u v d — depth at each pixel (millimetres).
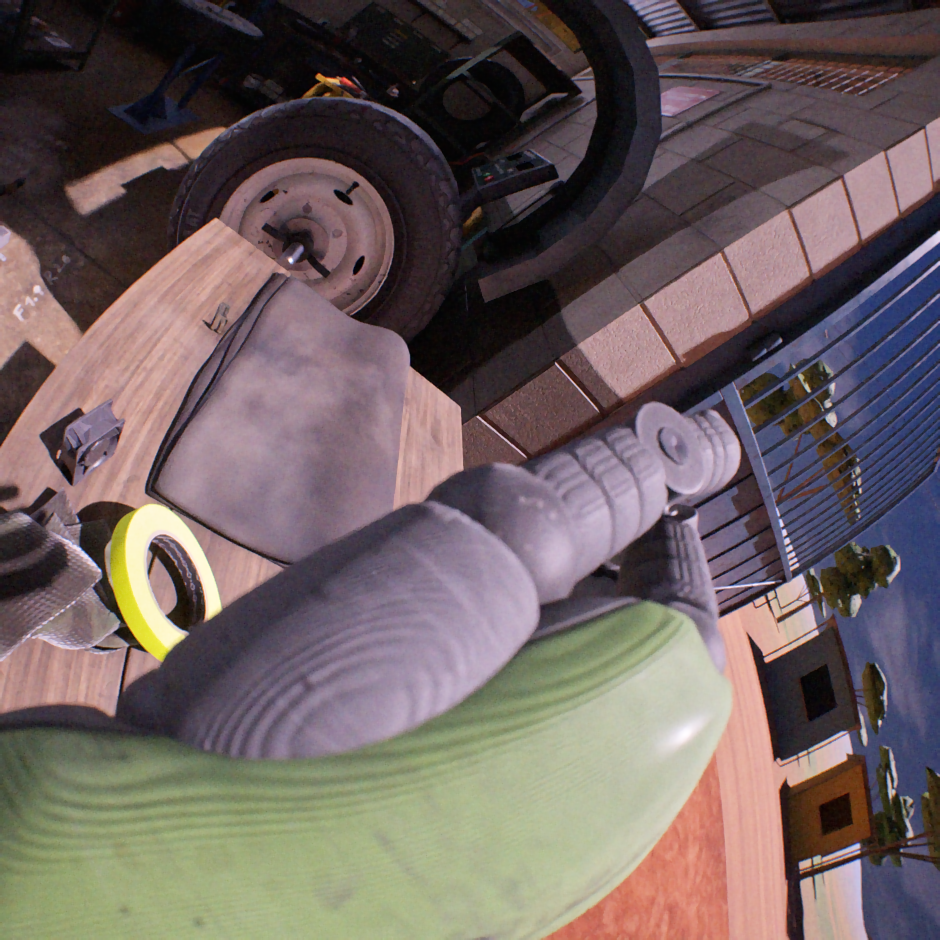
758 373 842
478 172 1191
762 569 1873
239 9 1947
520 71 2991
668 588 57
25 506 210
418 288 961
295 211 850
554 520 52
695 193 804
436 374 1186
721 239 681
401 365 704
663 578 60
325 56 2366
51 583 164
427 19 2486
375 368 648
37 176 800
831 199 535
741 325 787
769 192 630
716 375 883
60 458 257
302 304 627
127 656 245
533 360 909
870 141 427
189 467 362
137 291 395
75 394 290
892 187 453
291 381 533
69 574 183
